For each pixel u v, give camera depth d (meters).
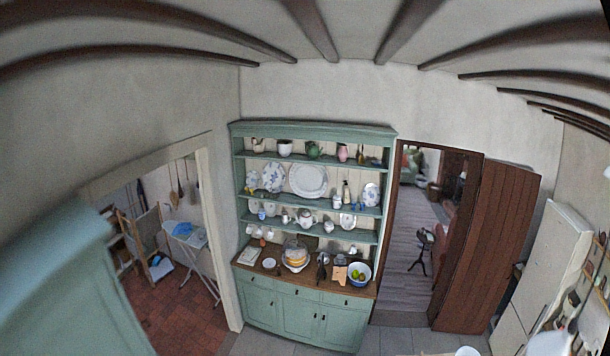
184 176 2.562
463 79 1.246
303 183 1.983
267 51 1.191
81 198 0.532
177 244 3.081
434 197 4.975
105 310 0.381
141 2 0.341
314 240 2.131
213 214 1.742
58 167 0.446
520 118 1.099
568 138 0.683
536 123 1.001
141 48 0.667
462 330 1.741
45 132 0.357
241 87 1.962
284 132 1.713
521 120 1.097
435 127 1.498
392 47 0.908
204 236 2.398
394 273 3.019
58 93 0.400
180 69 1.186
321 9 0.638
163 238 3.215
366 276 1.773
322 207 1.811
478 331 1.615
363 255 2.018
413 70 1.440
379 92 1.590
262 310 2.124
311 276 1.865
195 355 1.852
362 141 1.536
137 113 0.903
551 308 0.552
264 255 2.130
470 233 1.537
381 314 2.387
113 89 0.718
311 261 2.048
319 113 1.803
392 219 1.846
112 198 2.821
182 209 2.765
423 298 2.468
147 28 0.538
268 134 1.764
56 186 0.437
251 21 0.738
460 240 1.682
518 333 0.929
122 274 2.608
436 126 1.492
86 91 0.558
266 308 2.090
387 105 1.597
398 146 1.657
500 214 1.320
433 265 2.780
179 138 1.269
